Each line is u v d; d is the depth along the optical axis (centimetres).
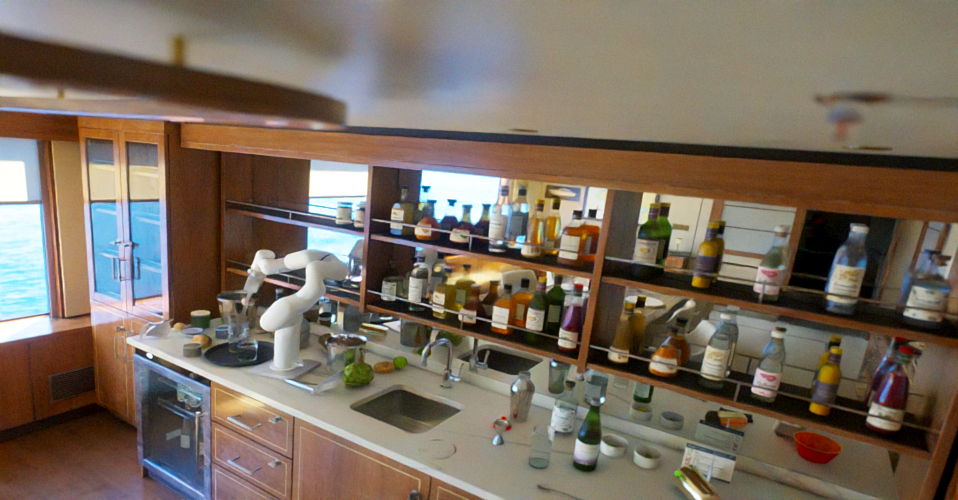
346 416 190.4
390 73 57.9
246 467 216.6
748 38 31.7
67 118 287.6
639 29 31.8
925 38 28.9
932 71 36.4
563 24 32.1
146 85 40.5
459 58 45.9
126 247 273.8
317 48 46.5
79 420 315.8
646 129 104.8
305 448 195.5
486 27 34.3
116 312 289.3
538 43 37.7
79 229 311.3
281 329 220.0
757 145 123.3
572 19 30.8
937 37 28.6
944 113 54.4
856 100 48.4
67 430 304.6
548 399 208.4
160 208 252.6
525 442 182.5
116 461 279.5
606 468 170.4
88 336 309.1
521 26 33.4
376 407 213.2
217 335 253.2
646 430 190.1
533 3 28.3
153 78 40.8
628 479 165.2
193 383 227.2
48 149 291.9
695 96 56.4
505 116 101.8
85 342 308.5
